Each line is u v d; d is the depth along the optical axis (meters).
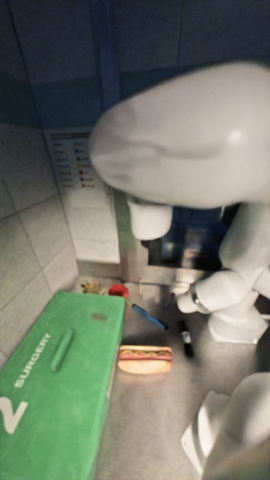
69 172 0.527
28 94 0.421
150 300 0.621
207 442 0.273
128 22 0.339
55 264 0.574
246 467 0.077
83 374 0.330
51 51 0.383
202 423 0.292
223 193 0.091
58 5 0.344
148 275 0.672
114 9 0.310
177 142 0.084
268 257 0.286
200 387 0.391
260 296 0.619
